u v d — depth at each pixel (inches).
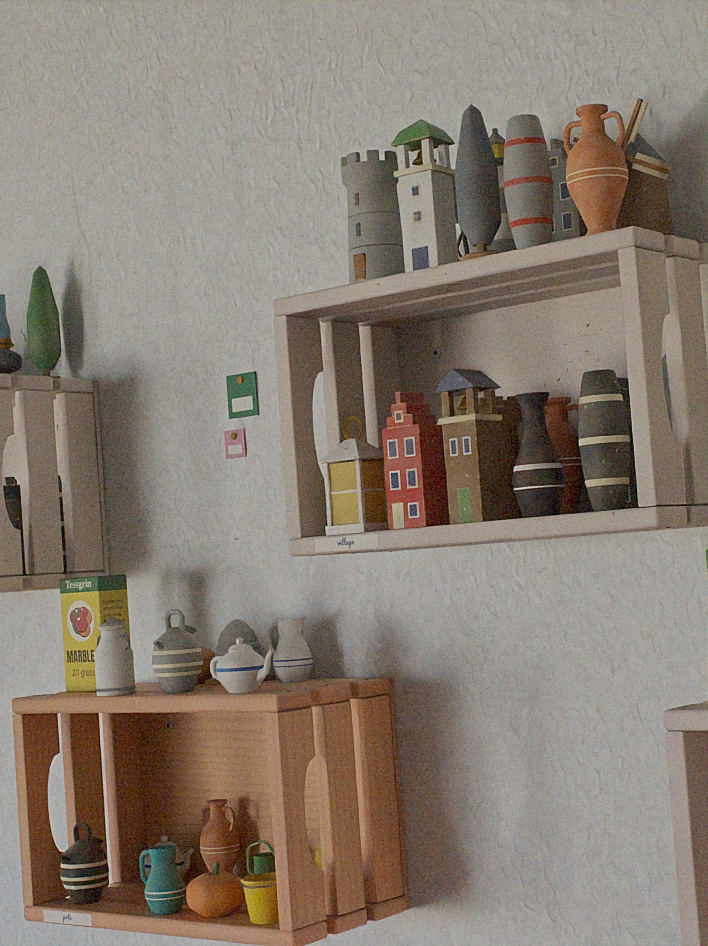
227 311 52.46
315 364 45.04
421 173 42.03
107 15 55.75
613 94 44.11
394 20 48.49
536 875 45.54
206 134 53.01
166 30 54.09
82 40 56.49
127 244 55.17
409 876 48.15
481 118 41.47
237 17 52.21
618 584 44.01
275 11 51.26
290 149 50.89
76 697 49.27
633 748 43.73
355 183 43.20
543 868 45.40
